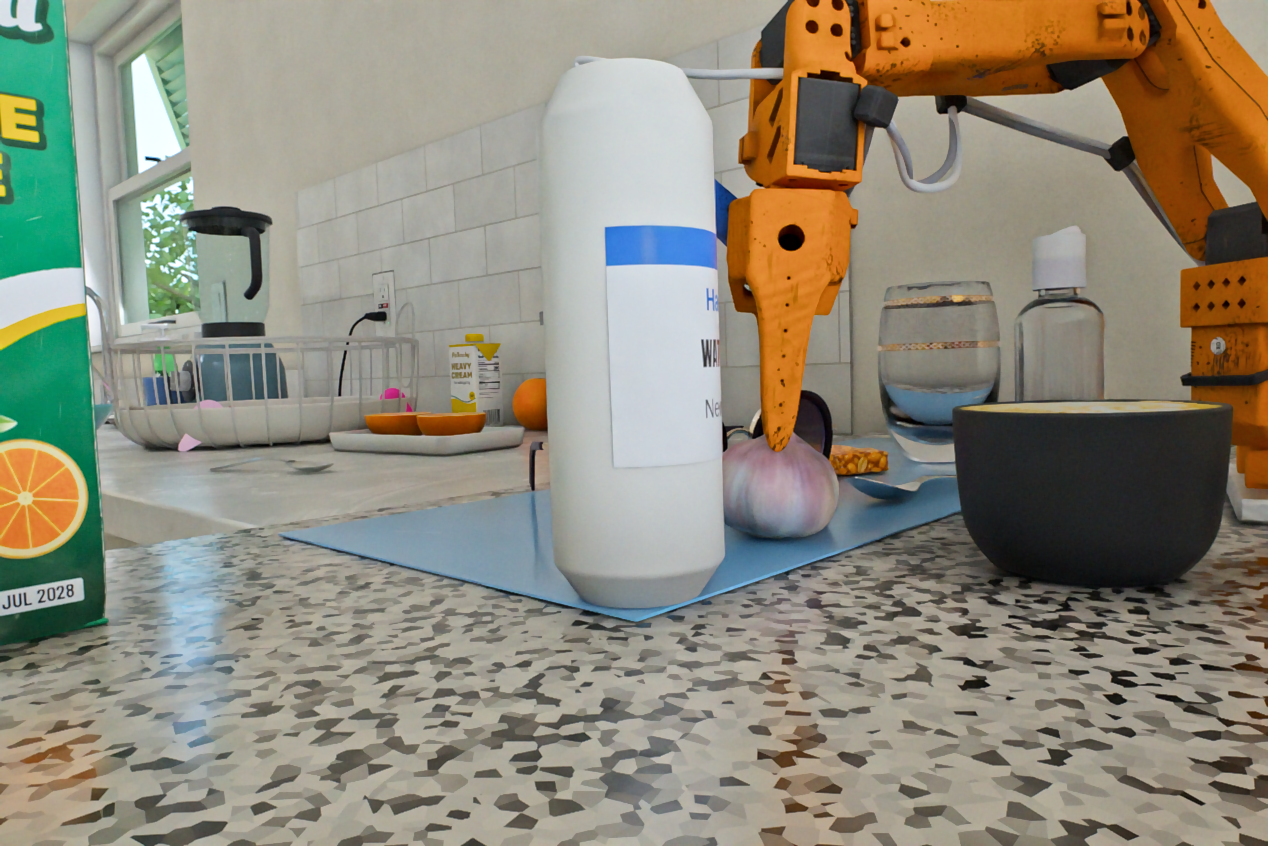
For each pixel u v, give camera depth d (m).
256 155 1.873
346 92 1.599
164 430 1.042
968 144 0.829
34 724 0.197
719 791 0.155
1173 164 0.402
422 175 1.445
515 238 1.292
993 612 0.258
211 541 0.417
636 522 0.259
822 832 0.141
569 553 0.270
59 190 0.264
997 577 0.298
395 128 1.497
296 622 0.273
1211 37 0.362
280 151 1.795
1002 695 0.195
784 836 0.140
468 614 0.275
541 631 0.255
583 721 0.189
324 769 0.170
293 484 0.674
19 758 0.179
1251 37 0.672
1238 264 0.387
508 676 0.218
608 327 0.255
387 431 0.955
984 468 0.290
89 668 0.235
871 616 0.258
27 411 0.259
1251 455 0.398
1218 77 0.362
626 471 0.258
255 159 1.878
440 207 1.416
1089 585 0.280
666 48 1.074
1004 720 0.181
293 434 1.062
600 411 0.258
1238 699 0.187
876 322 0.908
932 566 0.317
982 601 0.270
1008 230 0.809
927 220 0.862
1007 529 0.286
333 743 0.181
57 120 0.263
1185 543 0.268
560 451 0.270
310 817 0.151
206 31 2.006
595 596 0.271
